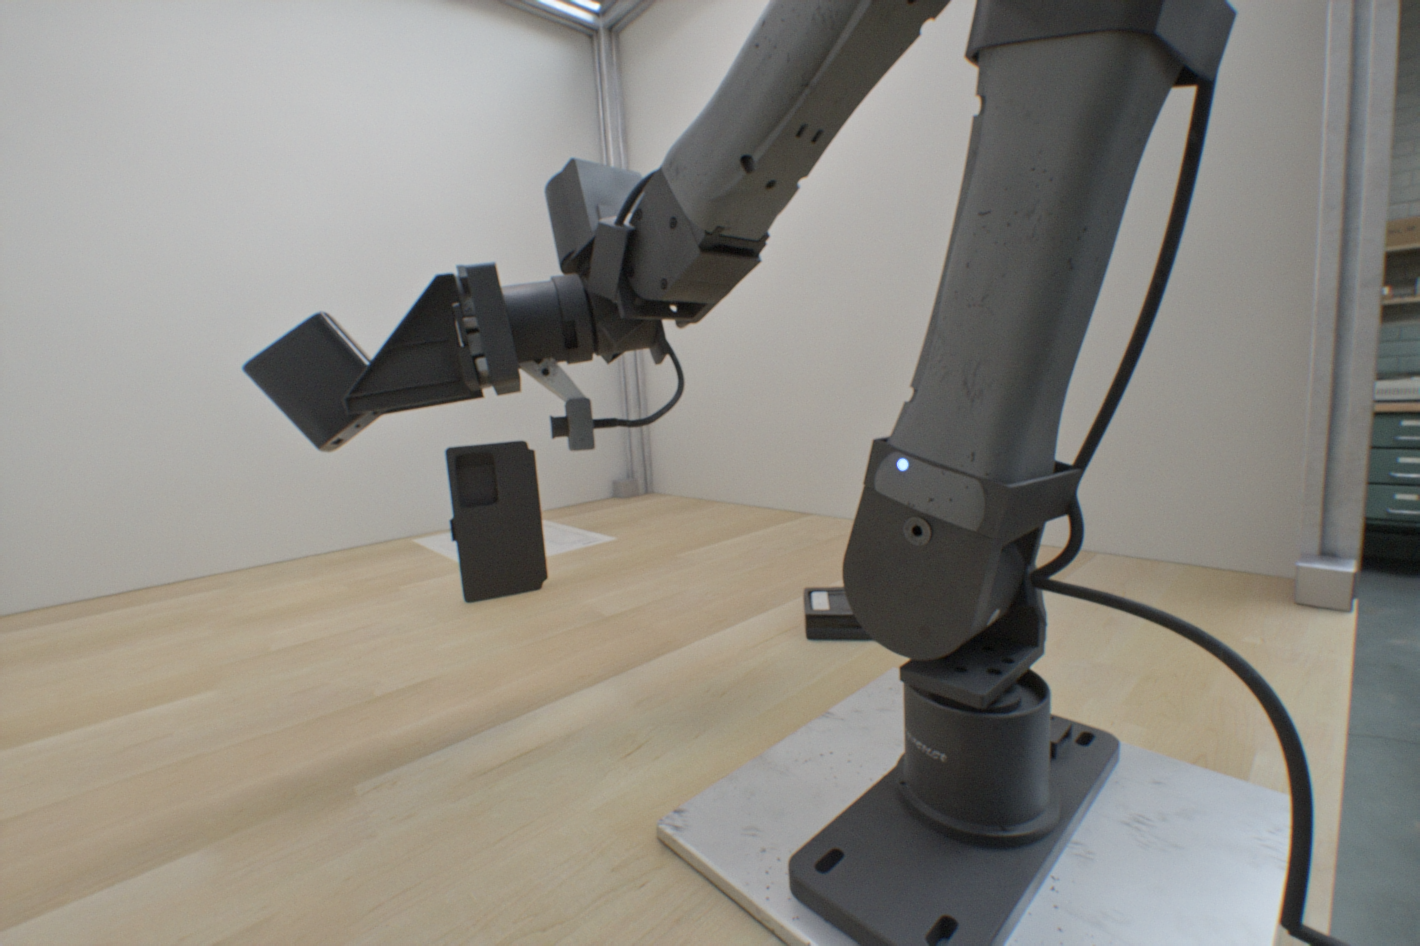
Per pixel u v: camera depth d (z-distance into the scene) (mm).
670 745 365
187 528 822
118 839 308
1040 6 186
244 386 856
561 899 256
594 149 1206
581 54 1174
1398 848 1291
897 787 278
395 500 1000
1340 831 1354
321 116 896
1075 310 215
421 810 319
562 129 1158
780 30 265
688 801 300
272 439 882
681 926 239
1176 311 600
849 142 843
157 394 793
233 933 247
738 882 248
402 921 249
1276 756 314
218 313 831
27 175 701
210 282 823
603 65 1167
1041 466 239
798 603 590
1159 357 616
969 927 209
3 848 304
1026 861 235
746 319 1037
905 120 779
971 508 228
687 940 233
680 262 344
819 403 947
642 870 270
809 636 502
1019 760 243
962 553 236
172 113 784
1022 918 221
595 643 526
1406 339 2940
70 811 333
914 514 249
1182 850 246
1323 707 354
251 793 342
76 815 329
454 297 386
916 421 243
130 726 427
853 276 869
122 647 584
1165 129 585
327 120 902
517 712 416
